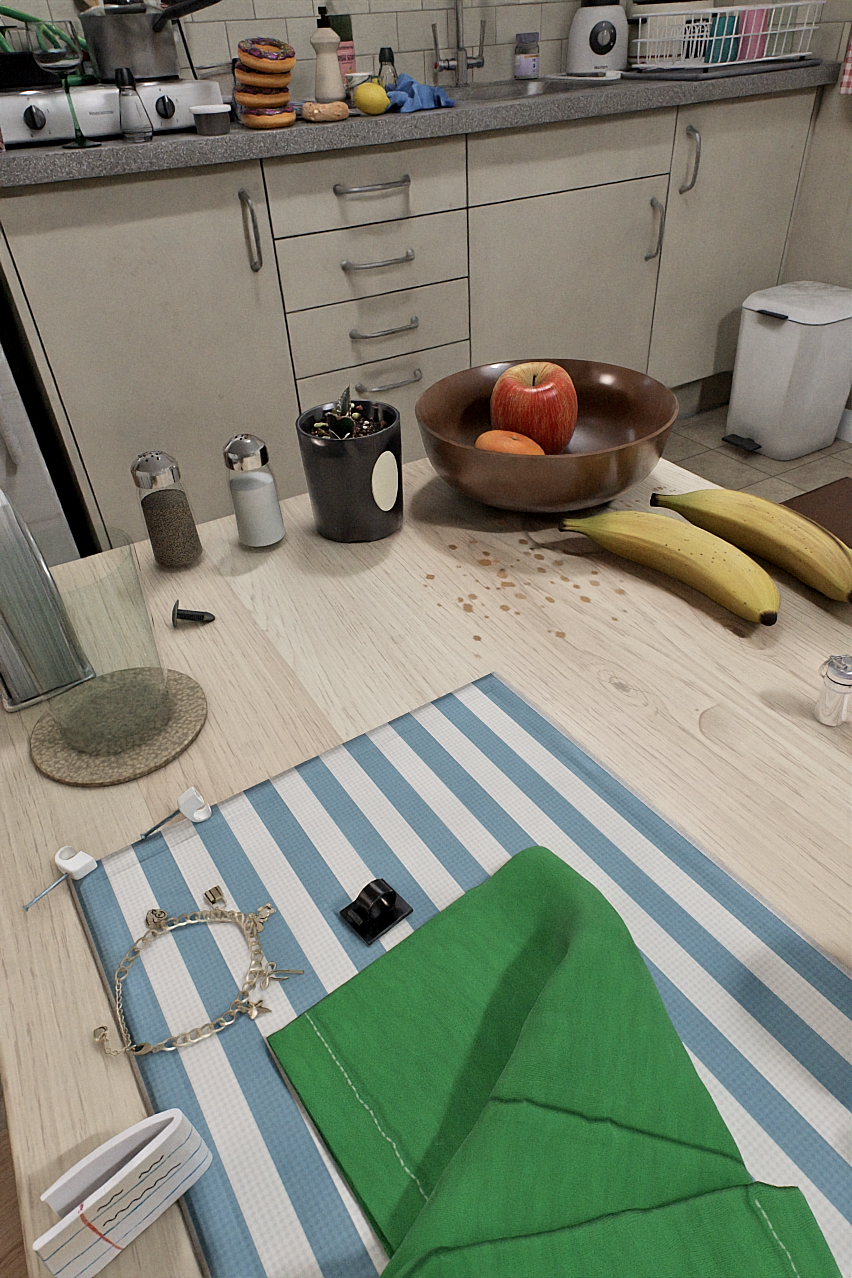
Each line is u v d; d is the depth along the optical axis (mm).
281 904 375
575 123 1871
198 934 365
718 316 2407
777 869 380
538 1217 257
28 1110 311
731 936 352
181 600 586
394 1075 308
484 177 1824
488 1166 263
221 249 1621
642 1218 256
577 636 530
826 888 371
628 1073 284
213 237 1603
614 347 2264
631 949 318
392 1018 325
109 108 1487
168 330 1647
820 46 2147
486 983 330
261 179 1595
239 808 423
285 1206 280
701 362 2468
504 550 620
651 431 683
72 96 1455
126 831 417
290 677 510
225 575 611
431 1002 327
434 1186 279
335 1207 279
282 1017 332
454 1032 317
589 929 315
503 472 591
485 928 351
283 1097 308
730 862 384
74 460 1682
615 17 2183
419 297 1889
